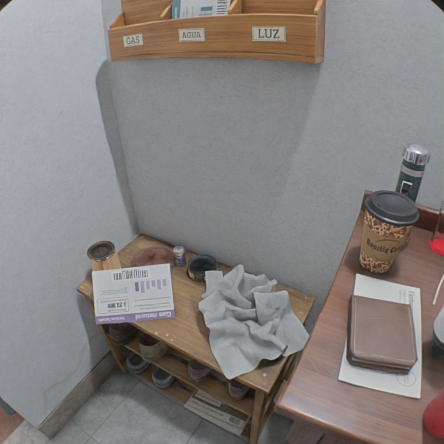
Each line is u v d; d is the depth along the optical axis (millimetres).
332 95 545
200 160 802
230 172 774
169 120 781
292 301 826
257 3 501
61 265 855
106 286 805
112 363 1176
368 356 334
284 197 732
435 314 397
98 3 656
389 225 407
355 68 493
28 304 779
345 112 551
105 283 806
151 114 799
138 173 956
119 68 764
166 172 890
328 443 372
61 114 709
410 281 454
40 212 746
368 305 397
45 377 885
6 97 561
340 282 464
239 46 522
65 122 729
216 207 864
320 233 733
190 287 883
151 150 873
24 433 939
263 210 786
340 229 698
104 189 922
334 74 520
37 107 643
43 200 744
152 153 877
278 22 461
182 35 562
